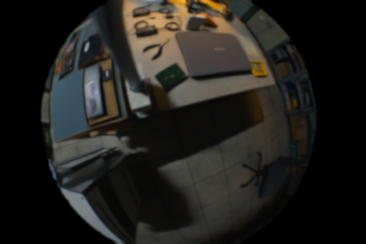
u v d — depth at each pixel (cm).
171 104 40.8
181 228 106.7
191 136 118.2
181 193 111.6
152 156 109.9
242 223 123.4
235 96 131.8
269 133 140.0
